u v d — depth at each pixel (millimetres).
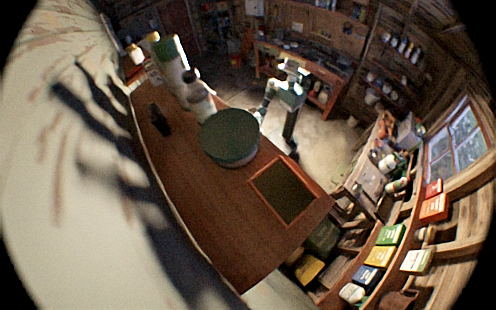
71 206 60
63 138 78
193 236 256
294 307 346
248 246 242
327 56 1668
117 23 1543
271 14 2049
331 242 1151
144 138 386
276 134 1941
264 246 239
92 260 54
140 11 1762
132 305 53
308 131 2207
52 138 59
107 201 119
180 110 420
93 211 90
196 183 308
